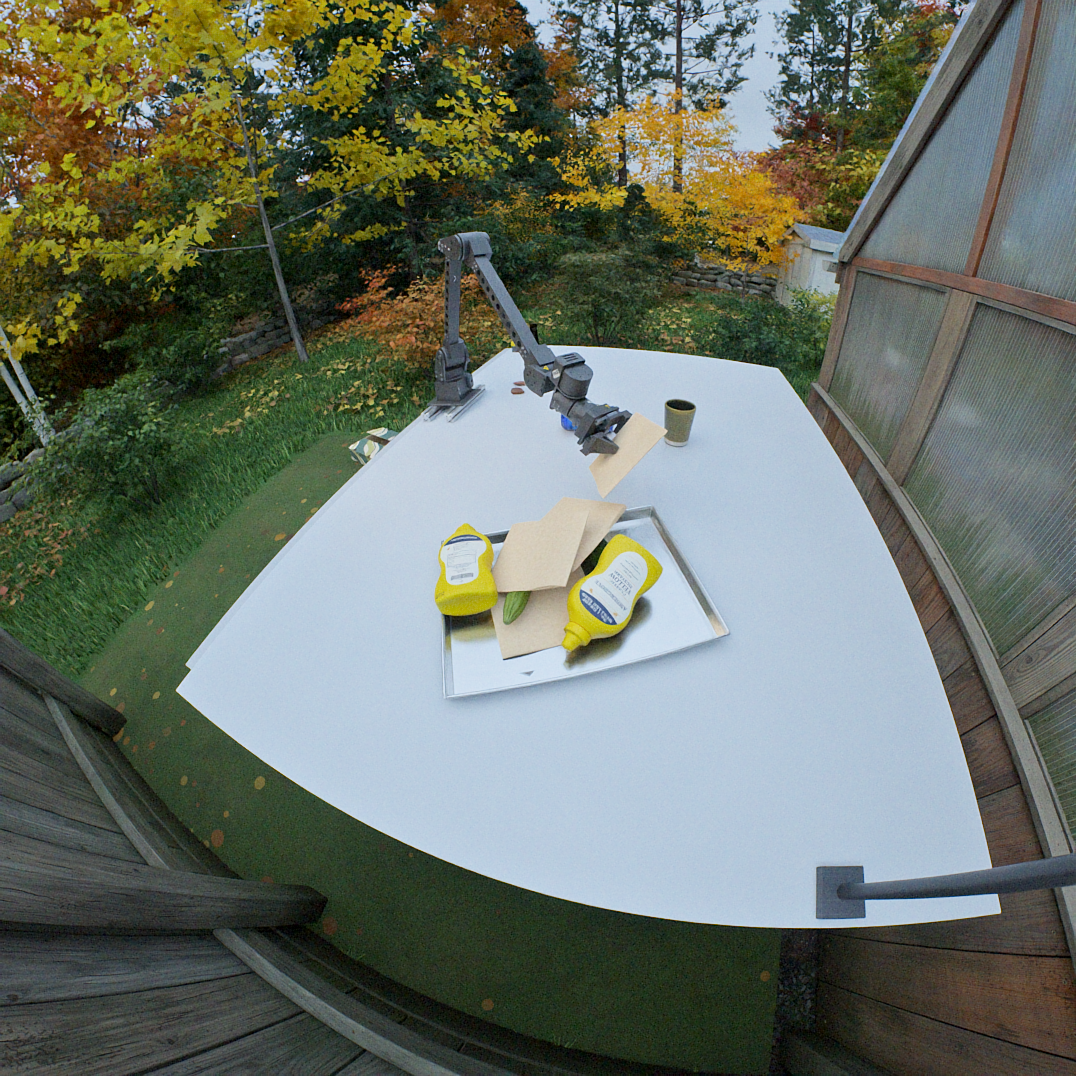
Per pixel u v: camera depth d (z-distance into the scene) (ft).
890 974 1.124
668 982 1.915
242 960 1.266
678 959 2.061
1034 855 0.747
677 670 1.676
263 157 14.917
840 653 1.613
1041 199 0.924
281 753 1.358
